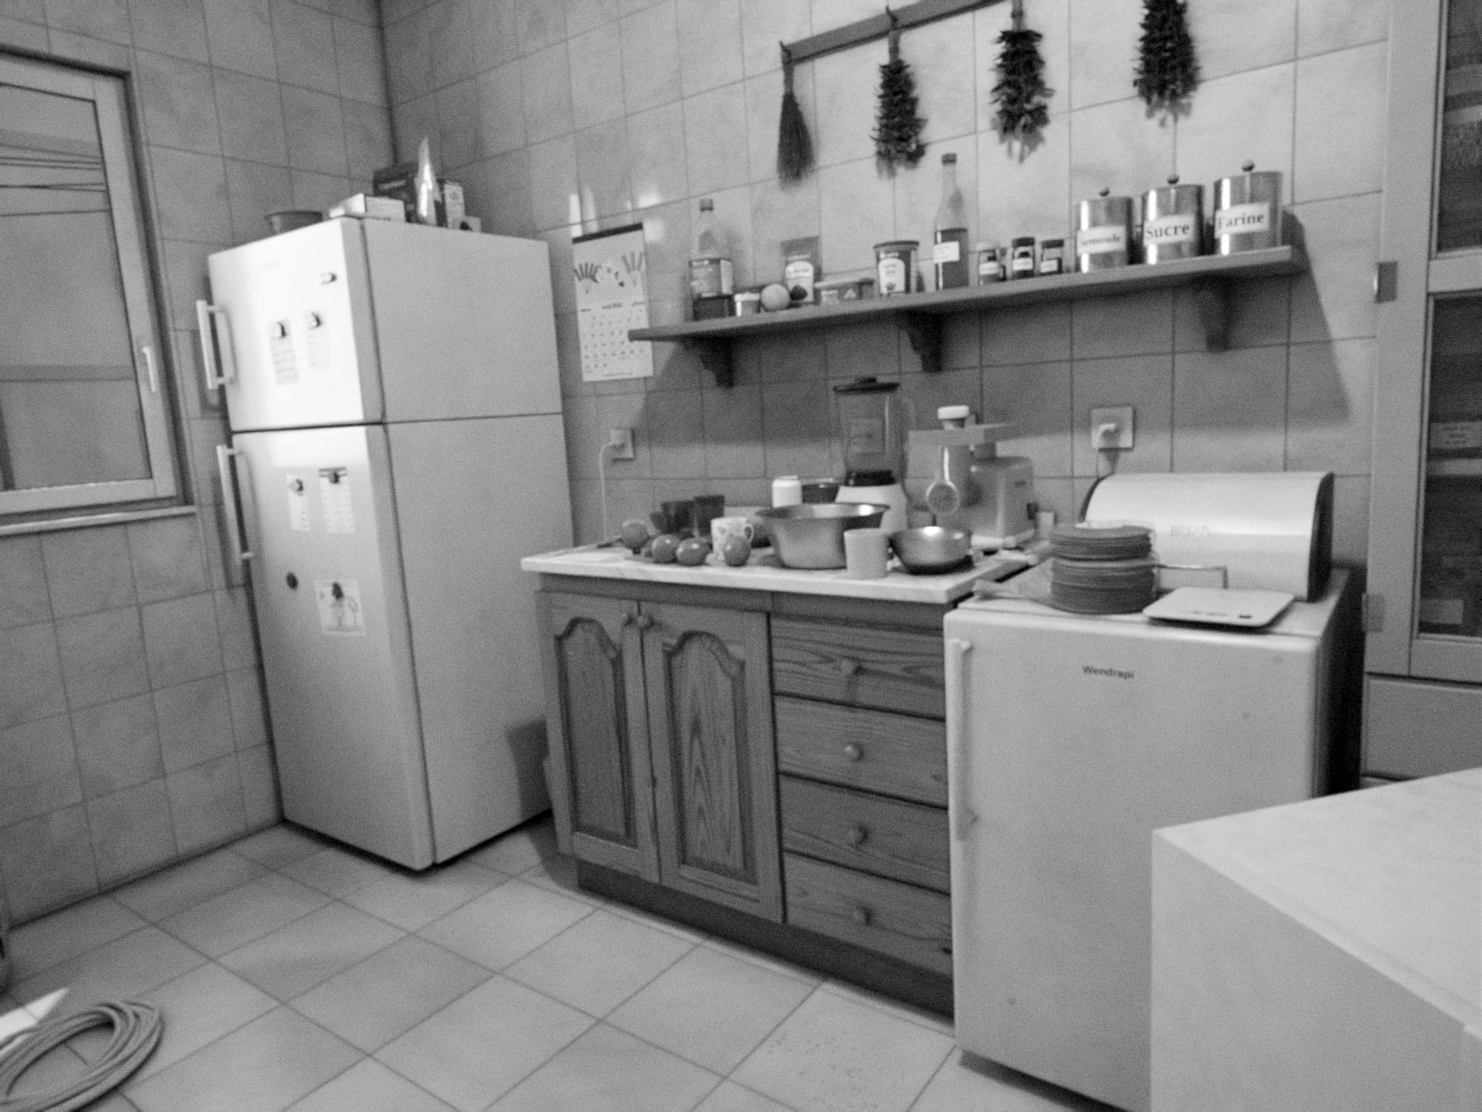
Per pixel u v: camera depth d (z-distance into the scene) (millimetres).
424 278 2480
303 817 2864
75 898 2566
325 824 2792
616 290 2748
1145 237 1793
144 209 2668
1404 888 831
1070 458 2069
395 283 2413
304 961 2219
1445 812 968
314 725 2740
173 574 2730
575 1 2676
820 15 2249
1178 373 1917
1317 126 1719
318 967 2190
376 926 2355
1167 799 1438
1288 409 1815
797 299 2305
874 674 1792
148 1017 2006
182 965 2233
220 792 2861
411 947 2251
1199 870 904
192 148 2724
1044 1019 1616
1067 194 1988
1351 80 1680
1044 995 1609
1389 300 1325
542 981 2084
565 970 2120
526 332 2760
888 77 2134
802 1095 1695
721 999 1983
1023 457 2026
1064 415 2062
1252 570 1561
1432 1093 686
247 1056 1891
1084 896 1539
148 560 2676
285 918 2420
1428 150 1276
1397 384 1335
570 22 2698
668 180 2583
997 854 1619
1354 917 792
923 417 2255
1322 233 1739
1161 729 1427
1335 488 1789
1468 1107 658
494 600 2707
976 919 1662
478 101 2963
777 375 2476
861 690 1814
